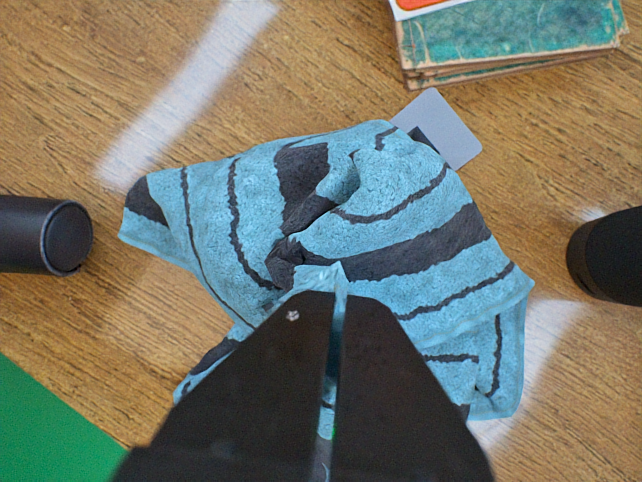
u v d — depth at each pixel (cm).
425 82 30.1
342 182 19.5
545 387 28.0
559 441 27.5
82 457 27.6
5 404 28.1
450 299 24.6
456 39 27.8
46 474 27.5
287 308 12.8
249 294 21.3
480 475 8.1
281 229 20.5
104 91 30.9
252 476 6.9
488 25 28.0
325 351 11.0
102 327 28.6
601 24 27.9
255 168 22.5
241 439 8.3
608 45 27.7
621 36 29.1
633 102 30.6
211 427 8.5
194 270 25.0
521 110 30.6
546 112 30.6
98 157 30.2
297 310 12.8
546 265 29.1
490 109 30.6
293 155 22.1
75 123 30.6
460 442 8.7
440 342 23.2
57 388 28.1
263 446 8.2
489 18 28.0
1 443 27.8
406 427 9.0
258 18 31.6
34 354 28.4
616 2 29.0
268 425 8.7
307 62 31.2
